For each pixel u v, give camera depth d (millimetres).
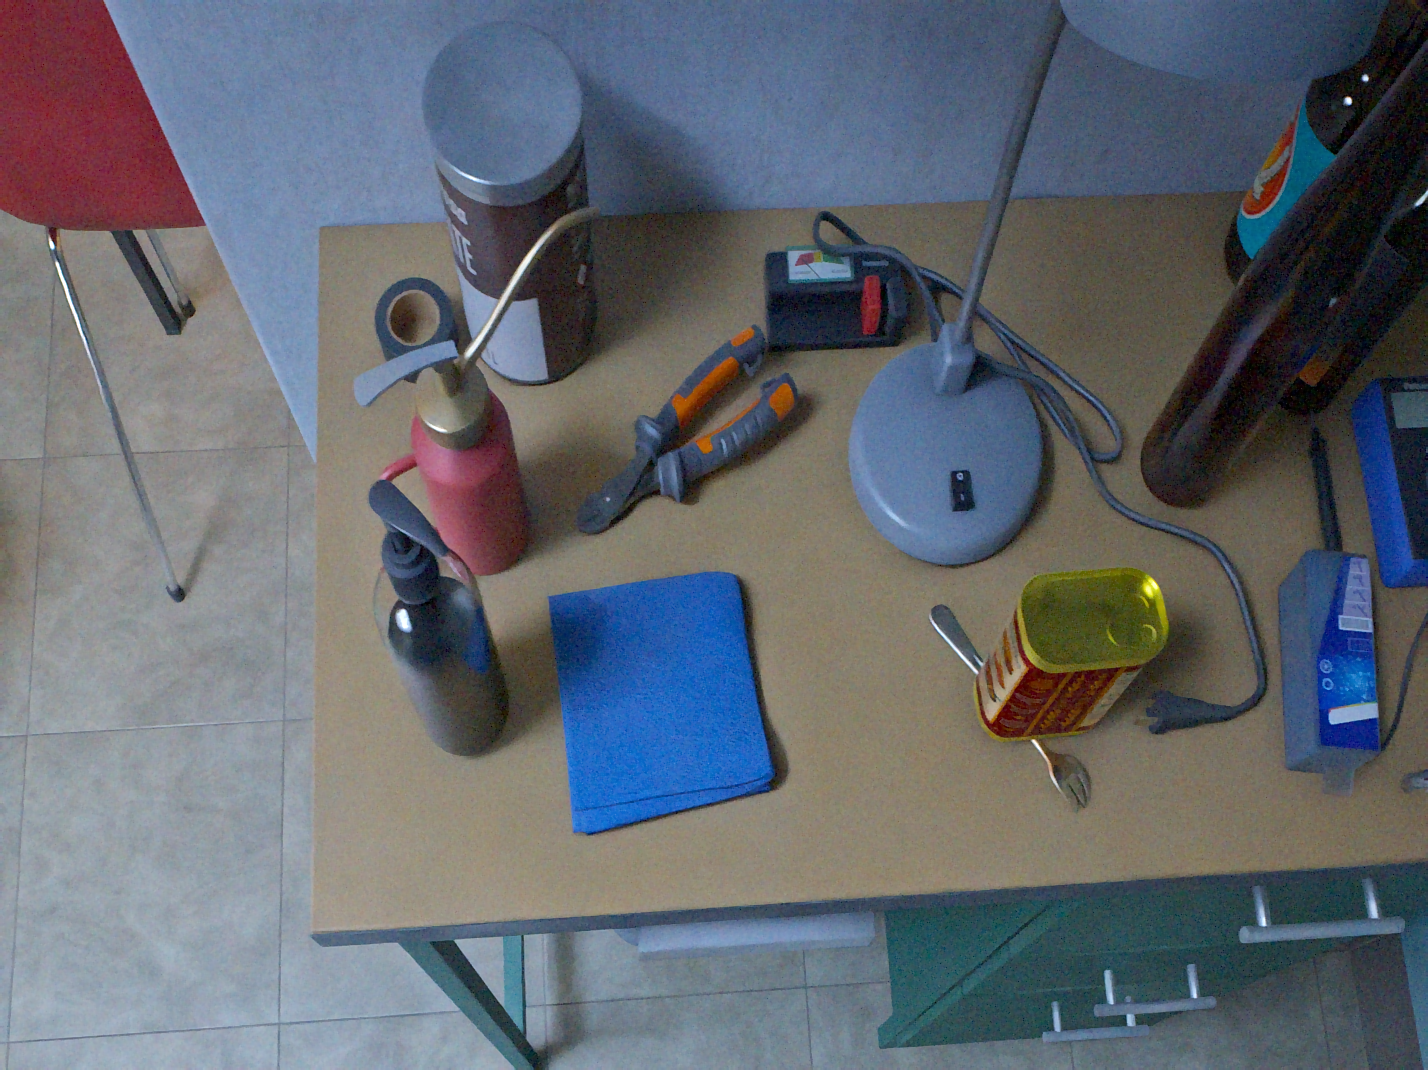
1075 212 688
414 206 668
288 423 1543
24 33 837
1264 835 617
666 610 611
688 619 615
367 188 654
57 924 1403
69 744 1447
